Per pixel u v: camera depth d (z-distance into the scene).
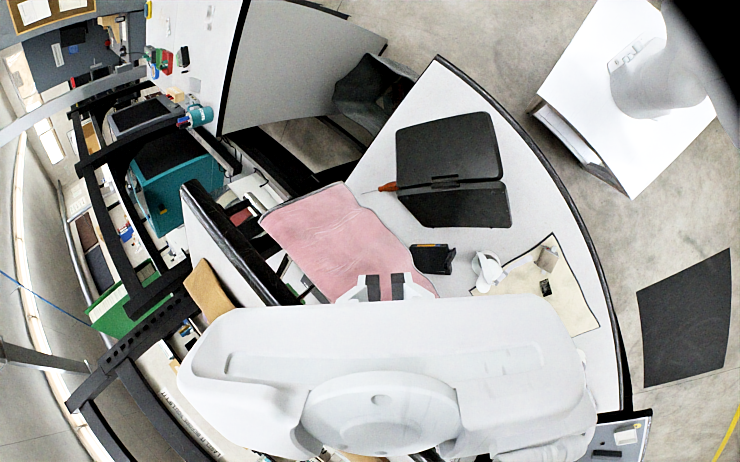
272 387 0.076
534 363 0.064
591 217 0.526
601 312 0.280
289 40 0.478
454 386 0.069
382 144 0.525
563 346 0.060
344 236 0.329
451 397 0.063
